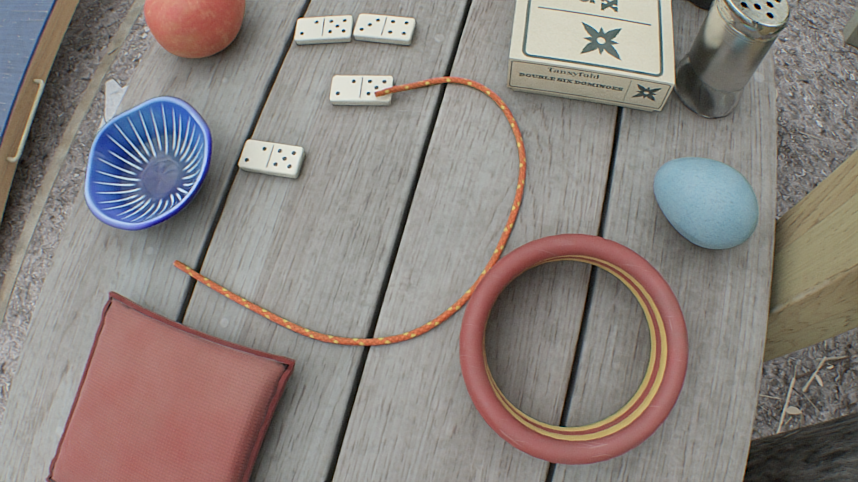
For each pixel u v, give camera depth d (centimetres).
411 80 47.1
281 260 43.0
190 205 44.8
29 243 129.3
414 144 45.3
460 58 47.5
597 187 43.3
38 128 140.3
